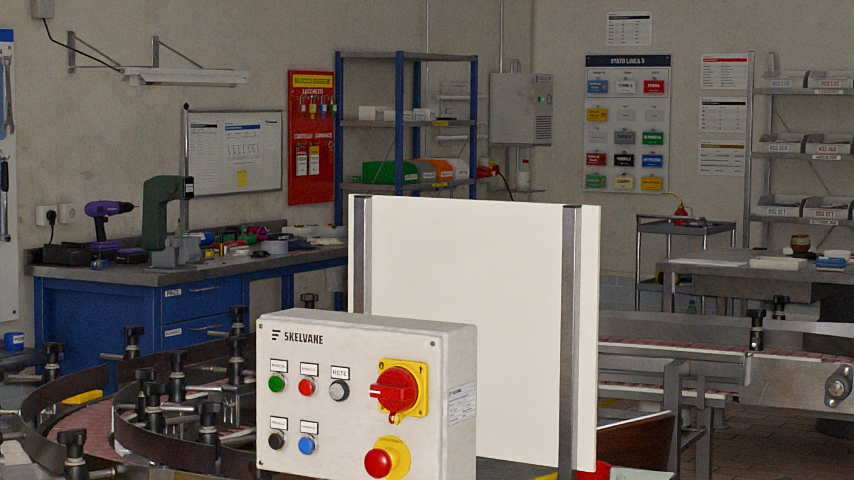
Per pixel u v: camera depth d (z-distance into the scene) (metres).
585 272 2.456
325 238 6.573
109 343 5.570
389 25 7.871
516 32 9.161
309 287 7.356
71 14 5.824
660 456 3.290
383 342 1.983
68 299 5.654
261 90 6.923
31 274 5.646
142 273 5.419
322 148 7.351
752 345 3.753
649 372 4.126
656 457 3.274
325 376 2.033
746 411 7.479
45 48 5.713
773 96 8.630
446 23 8.399
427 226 2.597
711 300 8.903
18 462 2.894
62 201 5.837
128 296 5.507
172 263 5.448
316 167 7.271
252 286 6.946
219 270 5.657
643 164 9.016
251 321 6.955
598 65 9.136
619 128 9.100
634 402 7.673
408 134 8.103
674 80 8.917
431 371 1.950
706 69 8.811
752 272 6.199
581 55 9.199
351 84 7.584
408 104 8.085
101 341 5.589
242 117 6.789
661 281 8.565
